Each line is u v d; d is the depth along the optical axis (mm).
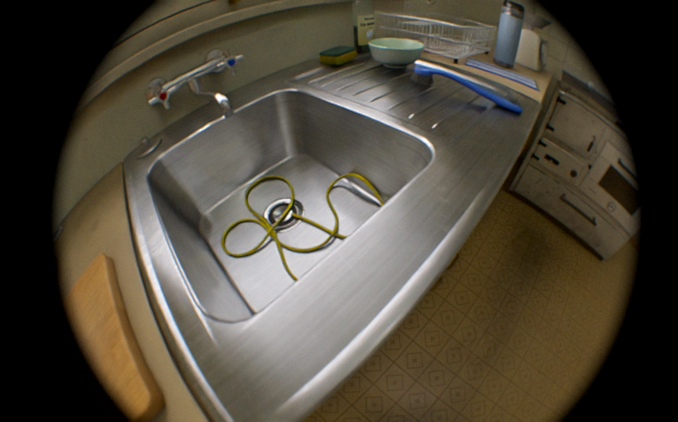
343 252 214
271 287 376
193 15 342
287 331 173
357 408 776
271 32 471
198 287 220
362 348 162
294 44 538
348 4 546
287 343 167
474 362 840
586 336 772
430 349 901
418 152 337
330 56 532
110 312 159
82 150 285
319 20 531
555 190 1078
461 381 799
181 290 196
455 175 267
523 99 422
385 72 507
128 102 328
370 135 389
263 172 550
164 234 240
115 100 300
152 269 210
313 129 499
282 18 461
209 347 164
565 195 1036
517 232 1217
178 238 278
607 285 905
